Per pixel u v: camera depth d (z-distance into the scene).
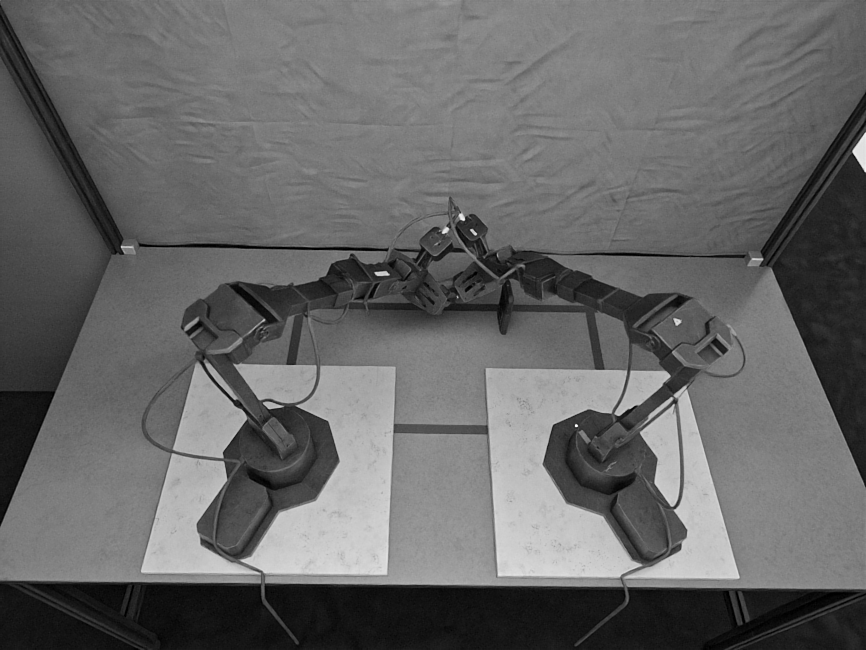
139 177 1.344
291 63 1.135
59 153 1.250
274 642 1.718
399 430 1.234
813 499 1.170
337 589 1.803
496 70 1.138
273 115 1.220
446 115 1.226
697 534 1.110
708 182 1.348
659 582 1.075
